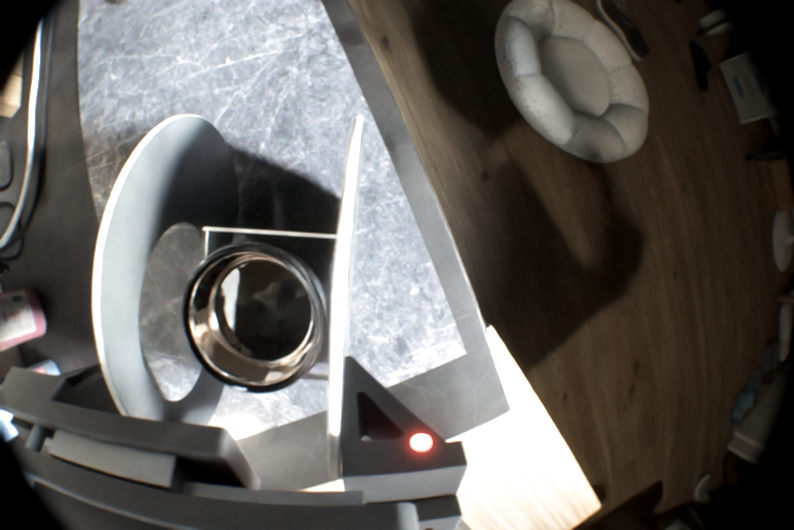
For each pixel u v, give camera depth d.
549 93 0.818
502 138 1.059
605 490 1.177
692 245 1.143
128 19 0.200
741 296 1.193
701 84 1.092
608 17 1.029
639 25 1.079
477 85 1.044
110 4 0.196
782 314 1.204
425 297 0.230
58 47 0.195
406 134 0.226
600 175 1.091
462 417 0.240
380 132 0.225
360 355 0.229
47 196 0.206
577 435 1.140
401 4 1.011
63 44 0.196
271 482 0.232
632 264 1.118
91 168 0.207
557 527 0.466
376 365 0.230
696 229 1.141
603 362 1.130
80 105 0.202
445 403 0.238
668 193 1.120
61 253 0.210
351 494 0.065
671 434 1.193
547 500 0.459
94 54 0.199
